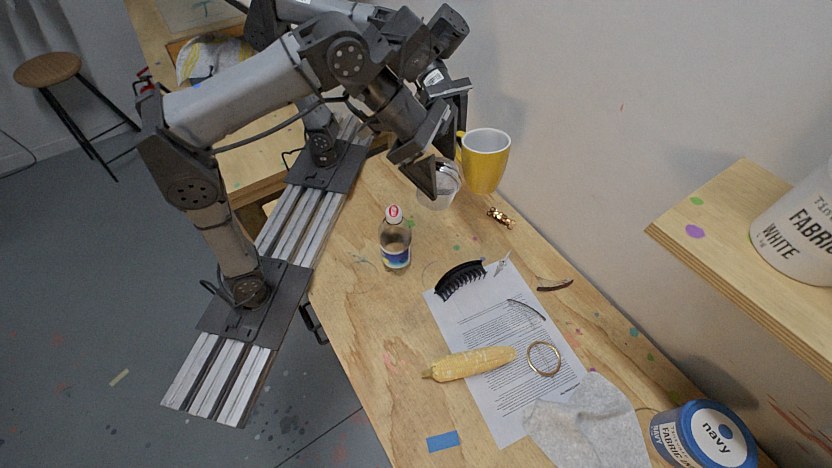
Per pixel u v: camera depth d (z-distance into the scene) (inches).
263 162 45.43
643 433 25.20
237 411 24.70
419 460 24.32
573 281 32.12
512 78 29.69
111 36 81.82
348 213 36.71
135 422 56.50
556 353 28.14
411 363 28.03
